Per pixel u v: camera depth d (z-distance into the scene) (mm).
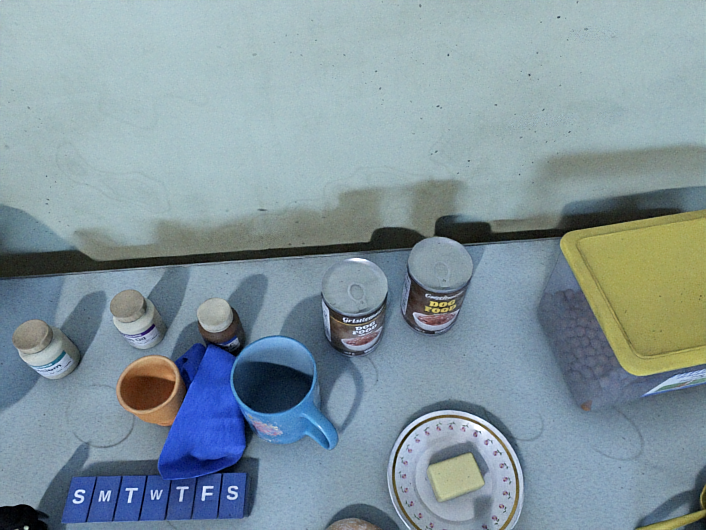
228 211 721
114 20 488
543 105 620
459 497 562
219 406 585
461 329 678
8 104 550
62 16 480
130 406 555
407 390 632
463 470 556
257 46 523
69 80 534
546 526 552
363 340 620
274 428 543
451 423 598
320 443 577
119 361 650
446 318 639
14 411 614
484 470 578
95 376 639
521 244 754
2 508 481
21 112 560
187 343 664
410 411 618
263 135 617
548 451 594
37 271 792
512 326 681
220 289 708
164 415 557
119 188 666
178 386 550
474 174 707
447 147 661
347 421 611
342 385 635
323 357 655
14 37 492
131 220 718
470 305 698
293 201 717
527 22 529
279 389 627
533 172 715
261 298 701
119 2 475
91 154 616
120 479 553
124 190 670
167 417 565
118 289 707
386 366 649
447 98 598
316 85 567
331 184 697
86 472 577
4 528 489
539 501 565
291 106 587
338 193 712
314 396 542
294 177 679
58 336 608
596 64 579
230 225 746
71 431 602
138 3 477
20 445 593
